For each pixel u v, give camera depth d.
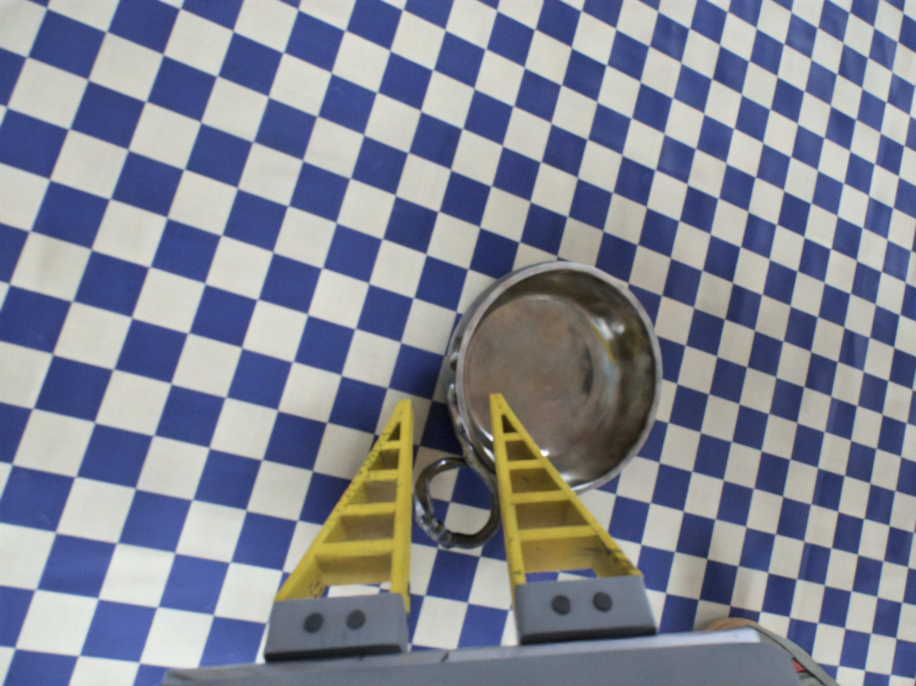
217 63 0.197
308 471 0.200
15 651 0.172
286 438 0.198
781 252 0.270
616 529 0.237
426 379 0.215
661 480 0.244
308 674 0.119
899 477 0.287
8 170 0.177
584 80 0.241
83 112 0.184
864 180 0.288
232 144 0.197
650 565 0.241
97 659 0.179
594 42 0.243
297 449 0.199
